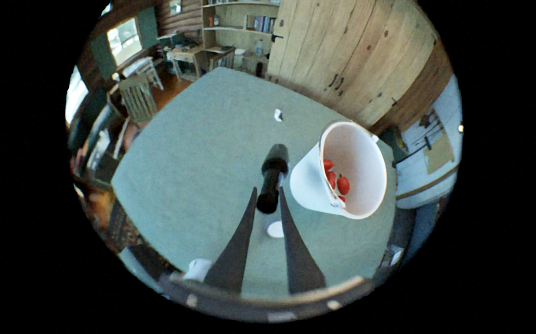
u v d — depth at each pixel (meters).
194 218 0.319
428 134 0.495
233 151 0.519
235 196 0.408
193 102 0.652
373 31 0.344
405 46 0.236
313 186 0.269
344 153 0.433
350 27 0.423
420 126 0.681
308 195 0.303
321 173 0.228
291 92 0.833
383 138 1.275
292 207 0.407
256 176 0.470
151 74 1.528
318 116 0.732
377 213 0.363
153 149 0.437
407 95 0.744
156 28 1.298
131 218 0.187
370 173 0.304
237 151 0.522
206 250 0.245
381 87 0.578
